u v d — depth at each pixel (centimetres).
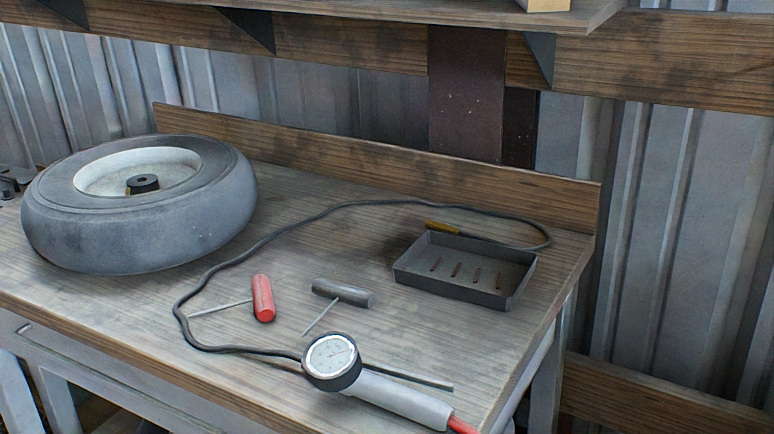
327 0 106.0
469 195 126.0
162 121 163.5
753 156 119.5
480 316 96.6
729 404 122.9
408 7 98.1
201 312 98.9
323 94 163.4
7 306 108.9
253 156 152.1
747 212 125.6
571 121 133.5
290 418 80.4
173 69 191.5
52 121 230.6
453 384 84.1
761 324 131.4
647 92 104.4
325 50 132.8
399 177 132.8
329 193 135.7
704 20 96.2
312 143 141.0
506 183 120.7
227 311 100.2
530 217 121.1
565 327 123.9
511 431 134.7
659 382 128.5
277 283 106.5
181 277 109.3
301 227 123.1
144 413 109.1
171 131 163.4
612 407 133.9
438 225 119.2
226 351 91.4
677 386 127.4
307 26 132.6
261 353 88.8
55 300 104.8
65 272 112.2
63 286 108.3
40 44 219.2
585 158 137.0
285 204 132.0
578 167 137.3
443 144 127.9
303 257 113.4
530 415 134.8
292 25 134.5
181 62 184.5
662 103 103.9
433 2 100.8
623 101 127.2
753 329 133.0
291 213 128.3
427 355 89.3
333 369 79.5
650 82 103.5
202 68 181.3
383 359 88.9
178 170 128.1
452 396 82.3
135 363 94.8
